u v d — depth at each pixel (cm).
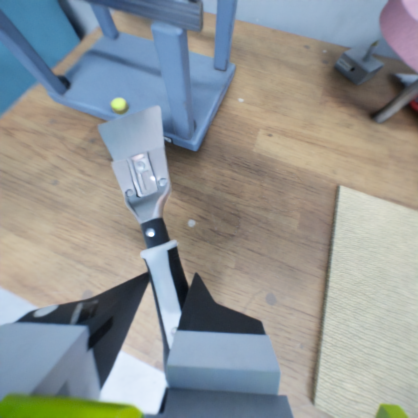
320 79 27.8
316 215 19.7
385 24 15.9
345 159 22.5
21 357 5.3
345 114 25.3
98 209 19.5
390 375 14.4
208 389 5.1
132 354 15.0
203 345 5.6
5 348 5.5
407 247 18.2
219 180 21.1
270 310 16.3
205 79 23.0
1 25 14.9
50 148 22.2
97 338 6.8
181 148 22.6
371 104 26.1
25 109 24.4
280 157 22.4
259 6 32.1
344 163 22.3
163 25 10.1
